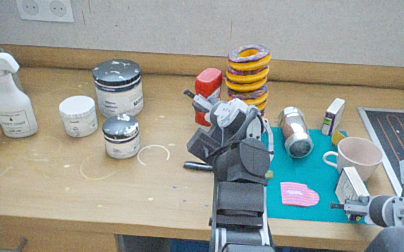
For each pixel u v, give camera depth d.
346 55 1.182
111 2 1.128
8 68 0.857
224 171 0.612
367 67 1.185
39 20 1.168
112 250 0.844
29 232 0.823
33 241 0.842
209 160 0.711
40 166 0.876
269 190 0.837
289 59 1.202
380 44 1.154
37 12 1.151
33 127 0.960
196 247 1.037
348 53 1.178
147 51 1.217
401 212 0.546
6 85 0.882
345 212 0.687
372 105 1.131
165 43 1.196
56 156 0.905
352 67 1.188
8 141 0.944
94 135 0.974
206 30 1.162
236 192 0.566
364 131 1.025
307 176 0.877
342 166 0.846
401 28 1.120
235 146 0.586
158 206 0.791
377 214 0.632
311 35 1.150
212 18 1.138
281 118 0.979
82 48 1.220
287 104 1.121
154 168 0.883
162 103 1.104
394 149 0.957
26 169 0.866
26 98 0.921
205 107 0.738
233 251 0.431
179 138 0.975
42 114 1.041
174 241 1.050
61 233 0.818
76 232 0.813
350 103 1.136
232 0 1.102
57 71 1.235
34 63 1.251
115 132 0.867
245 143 0.578
